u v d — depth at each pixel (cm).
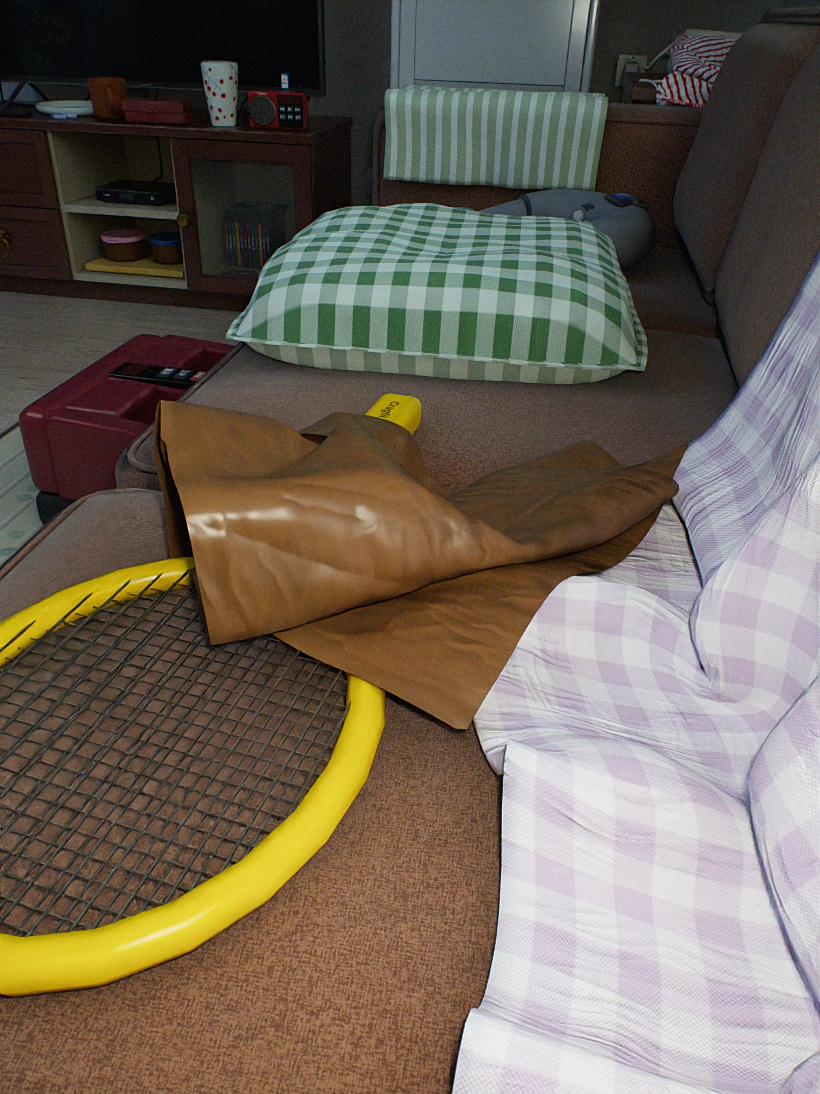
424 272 71.3
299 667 41.7
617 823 30.0
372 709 36.7
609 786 30.4
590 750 32.2
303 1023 27.4
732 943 29.0
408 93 125.9
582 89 189.1
